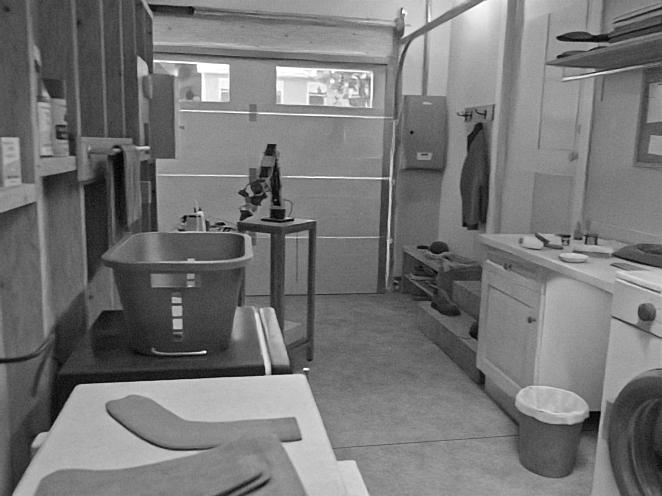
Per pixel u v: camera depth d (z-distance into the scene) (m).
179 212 4.976
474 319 4.081
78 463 0.931
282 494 0.724
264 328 1.648
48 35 1.597
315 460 0.959
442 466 2.531
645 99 2.795
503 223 4.334
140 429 1.029
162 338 1.381
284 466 0.788
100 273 2.123
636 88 2.872
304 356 3.788
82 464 0.929
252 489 0.744
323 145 5.103
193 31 4.801
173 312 1.489
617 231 2.985
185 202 4.971
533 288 2.676
